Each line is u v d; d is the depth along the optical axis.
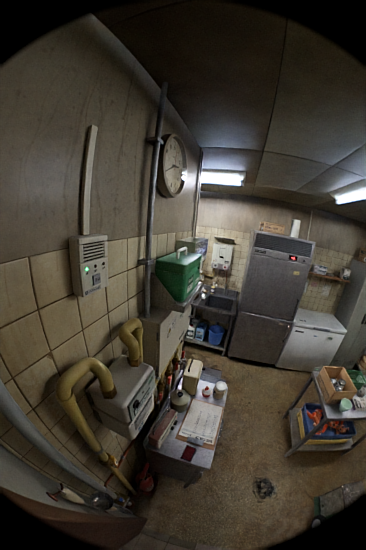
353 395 0.830
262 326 2.171
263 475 0.914
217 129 0.700
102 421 0.431
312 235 2.212
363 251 1.809
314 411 1.267
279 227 1.927
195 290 0.776
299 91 0.301
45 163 0.210
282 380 2.077
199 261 0.791
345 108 0.273
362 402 0.793
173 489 0.840
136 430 0.423
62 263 0.302
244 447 1.226
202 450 0.673
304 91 0.291
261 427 1.429
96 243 0.341
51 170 0.226
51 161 0.219
